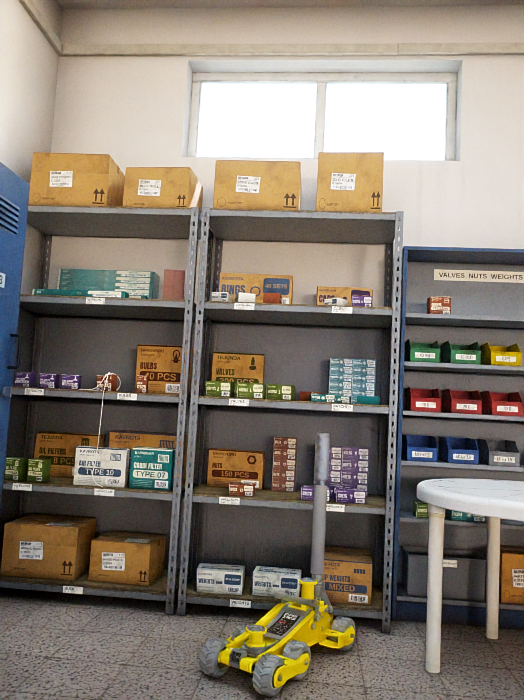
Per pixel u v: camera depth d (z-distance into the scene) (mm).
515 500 2238
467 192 3533
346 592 2998
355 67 3746
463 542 3334
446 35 3632
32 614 2909
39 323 3672
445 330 3450
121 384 3607
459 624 3079
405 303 3235
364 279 3538
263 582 3055
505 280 3446
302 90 3843
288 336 3546
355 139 3783
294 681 2332
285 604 2656
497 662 2623
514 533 3315
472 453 3139
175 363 3405
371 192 3174
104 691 2170
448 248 3243
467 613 3081
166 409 3569
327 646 2588
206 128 3876
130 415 3585
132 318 3639
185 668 2397
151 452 3145
